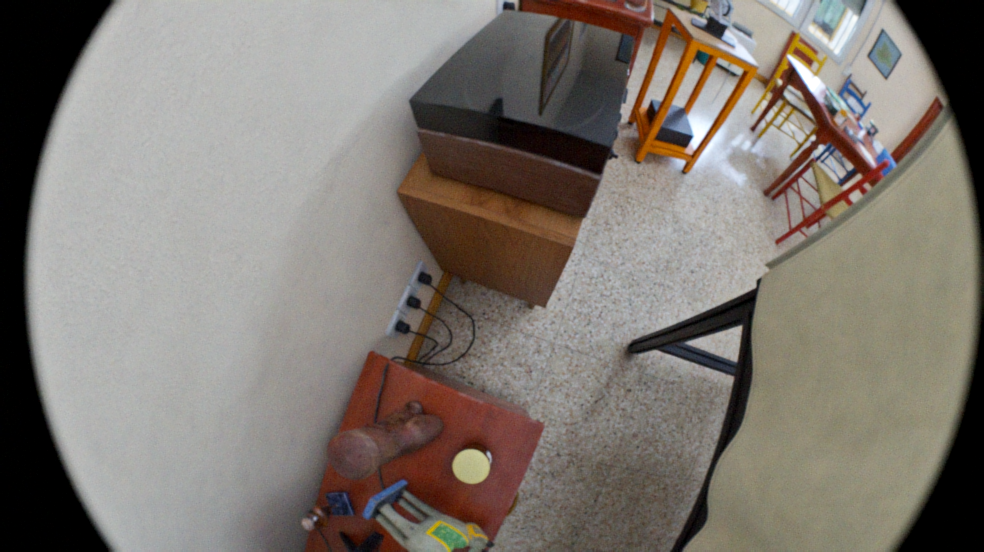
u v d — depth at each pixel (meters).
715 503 0.282
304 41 0.246
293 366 0.465
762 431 0.283
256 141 0.261
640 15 0.645
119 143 0.074
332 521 0.489
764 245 1.279
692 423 1.010
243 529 0.294
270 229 0.341
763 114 1.417
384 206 0.621
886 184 0.130
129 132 0.082
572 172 0.457
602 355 1.128
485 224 0.612
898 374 0.082
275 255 0.365
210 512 0.218
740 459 0.281
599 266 1.252
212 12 0.100
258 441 0.377
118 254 0.108
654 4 1.846
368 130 0.467
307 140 0.346
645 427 1.021
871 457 0.074
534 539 0.877
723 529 0.243
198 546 0.150
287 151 0.319
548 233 0.573
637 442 1.002
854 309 0.175
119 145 0.075
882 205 0.135
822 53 1.075
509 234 0.614
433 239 0.812
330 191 0.440
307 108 0.317
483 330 1.173
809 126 1.767
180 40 0.086
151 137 0.114
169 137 0.138
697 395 1.049
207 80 0.151
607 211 1.343
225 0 0.104
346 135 0.421
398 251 0.758
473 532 0.456
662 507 0.889
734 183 1.419
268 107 0.254
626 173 1.421
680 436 0.995
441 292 1.177
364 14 0.307
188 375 0.227
